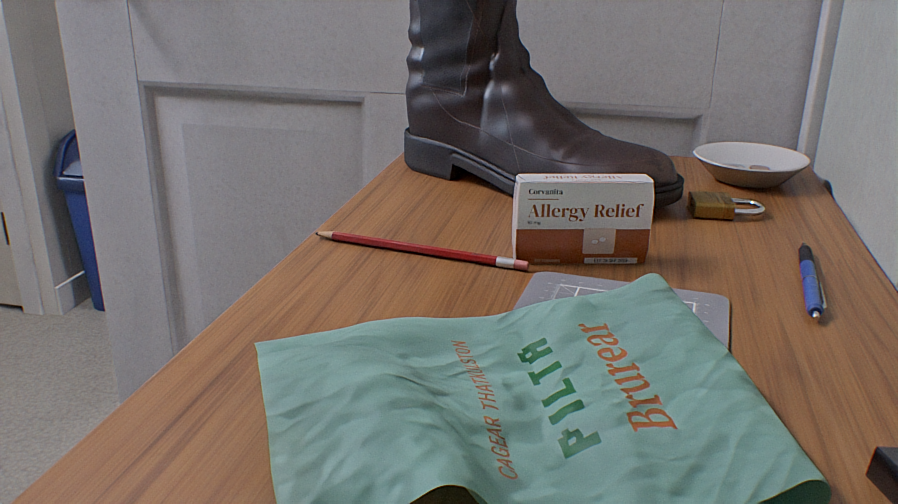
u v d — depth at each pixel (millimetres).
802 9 875
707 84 923
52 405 1845
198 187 1115
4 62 2018
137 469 369
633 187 579
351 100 1031
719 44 905
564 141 721
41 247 2200
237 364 459
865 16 726
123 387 1268
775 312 528
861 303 542
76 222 2187
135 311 1209
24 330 2186
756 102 919
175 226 1154
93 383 1935
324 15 987
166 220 1151
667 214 709
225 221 1125
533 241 592
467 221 687
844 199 738
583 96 957
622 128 971
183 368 454
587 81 950
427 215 701
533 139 725
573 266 597
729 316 522
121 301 1208
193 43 1036
